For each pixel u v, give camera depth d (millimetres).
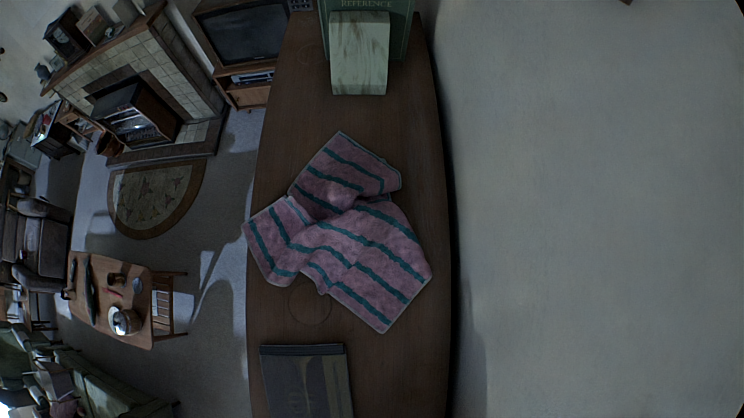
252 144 1668
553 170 166
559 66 140
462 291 353
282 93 426
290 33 466
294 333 336
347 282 347
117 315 841
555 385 131
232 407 1254
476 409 248
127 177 1604
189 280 1448
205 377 1296
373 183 337
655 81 61
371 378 322
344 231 314
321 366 318
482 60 268
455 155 393
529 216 201
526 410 155
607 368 88
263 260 354
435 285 354
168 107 1634
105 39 702
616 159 102
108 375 1059
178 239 1509
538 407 141
